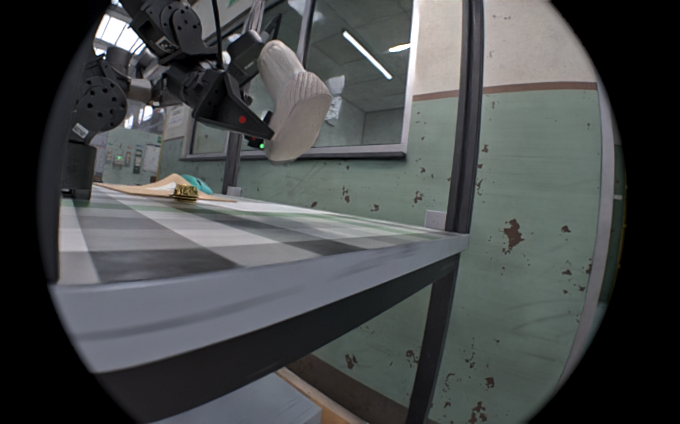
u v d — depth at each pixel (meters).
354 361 0.945
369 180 0.966
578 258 0.563
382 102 4.610
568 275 0.574
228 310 0.099
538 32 0.637
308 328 0.154
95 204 0.219
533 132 0.649
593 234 0.545
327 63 3.482
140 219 0.179
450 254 0.380
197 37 0.314
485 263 0.706
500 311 0.668
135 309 0.072
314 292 0.139
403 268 0.237
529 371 0.600
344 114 4.695
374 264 0.191
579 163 0.576
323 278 0.144
